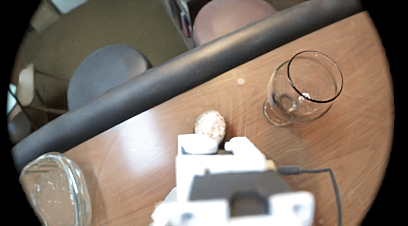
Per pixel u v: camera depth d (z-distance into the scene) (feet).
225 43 0.817
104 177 0.748
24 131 4.225
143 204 0.699
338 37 0.854
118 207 0.703
